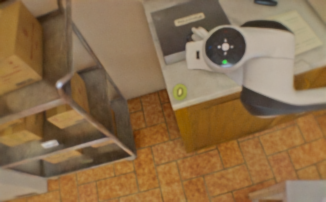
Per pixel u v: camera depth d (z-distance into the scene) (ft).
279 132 5.216
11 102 2.639
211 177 5.080
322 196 2.381
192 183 5.098
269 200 4.649
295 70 2.650
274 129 5.267
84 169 5.093
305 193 2.437
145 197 5.142
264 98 1.317
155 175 5.317
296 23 2.850
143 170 5.414
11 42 2.306
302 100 1.273
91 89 4.272
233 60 1.232
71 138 3.916
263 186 4.794
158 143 5.638
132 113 6.098
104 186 5.404
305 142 5.008
